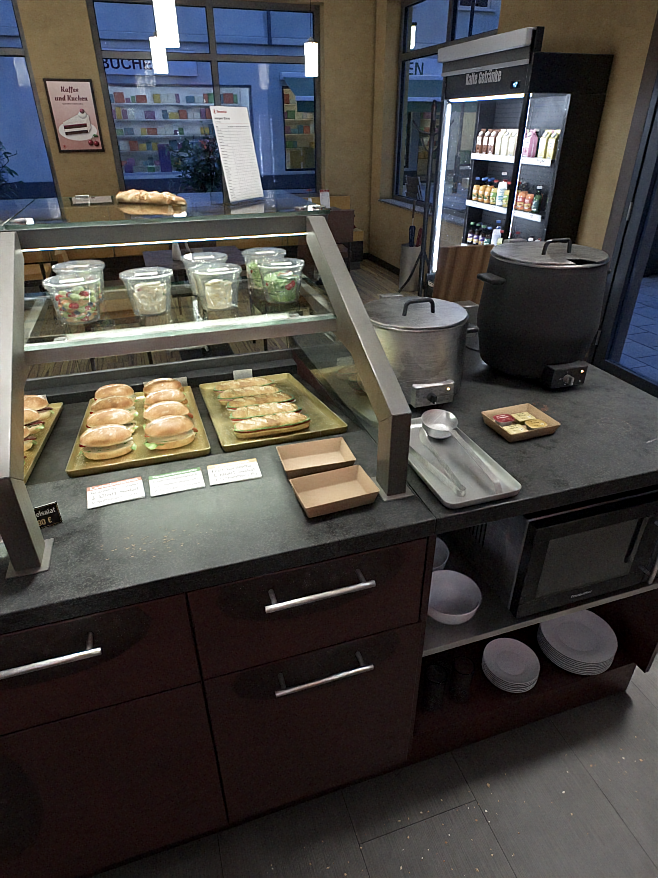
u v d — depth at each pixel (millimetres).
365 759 1335
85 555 930
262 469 1160
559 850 1355
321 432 1280
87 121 5662
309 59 5218
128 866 1330
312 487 1090
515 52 3202
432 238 4508
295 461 1184
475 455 1136
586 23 3399
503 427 1283
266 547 945
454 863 1333
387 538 997
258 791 1256
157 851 1348
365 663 1154
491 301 1481
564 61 3170
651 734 1612
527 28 3027
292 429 1319
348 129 6495
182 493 1085
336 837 1382
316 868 1325
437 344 1317
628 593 1407
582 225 3688
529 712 1607
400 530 997
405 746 1365
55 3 5177
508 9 4036
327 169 6634
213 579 914
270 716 1138
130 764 1072
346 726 1243
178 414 1371
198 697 1042
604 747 1579
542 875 1310
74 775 1037
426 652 1253
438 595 1380
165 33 3222
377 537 987
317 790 1334
